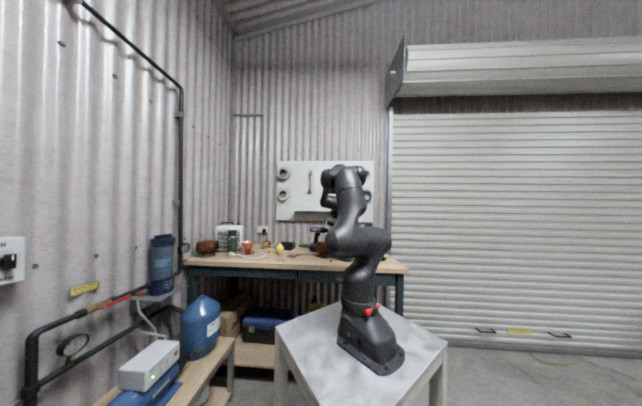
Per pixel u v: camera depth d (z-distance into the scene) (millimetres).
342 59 1665
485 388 1158
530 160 1512
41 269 579
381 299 1634
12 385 522
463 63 1235
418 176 1580
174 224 1089
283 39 1716
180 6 1108
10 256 466
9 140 514
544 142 1516
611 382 1217
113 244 768
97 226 723
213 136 1437
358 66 1659
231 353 1048
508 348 1480
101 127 729
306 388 417
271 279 1710
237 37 1730
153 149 952
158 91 968
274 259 1174
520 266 1522
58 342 613
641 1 1509
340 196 609
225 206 1646
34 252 567
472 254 1538
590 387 1178
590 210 1486
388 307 1561
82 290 668
